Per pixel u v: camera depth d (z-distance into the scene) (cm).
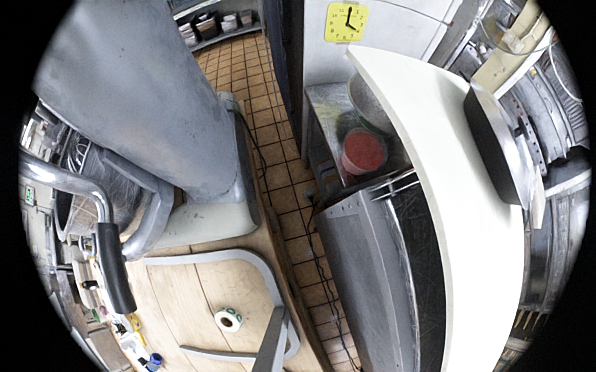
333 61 47.9
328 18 31.5
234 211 27.5
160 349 16.7
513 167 9.5
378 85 15.5
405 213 17.1
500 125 11.2
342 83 54.6
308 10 28.5
